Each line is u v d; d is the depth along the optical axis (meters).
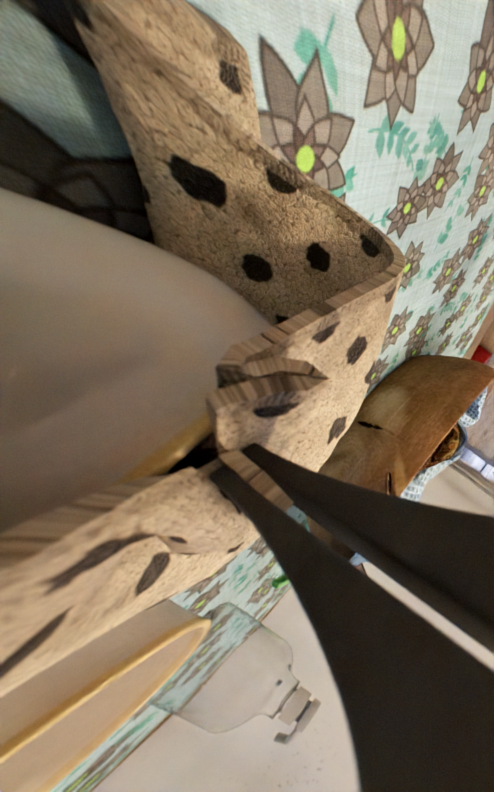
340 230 0.143
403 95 0.211
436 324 0.536
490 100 0.289
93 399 0.090
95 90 0.133
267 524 0.077
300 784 0.751
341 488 0.080
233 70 0.144
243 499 0.083
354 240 0.145
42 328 0.092
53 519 0.067
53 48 0.128
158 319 0.100
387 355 0.445
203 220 0.136
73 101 0.131
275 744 0.756
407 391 0.459
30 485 0.088
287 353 0.094
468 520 0.069
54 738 0.202
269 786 0.739
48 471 0.088
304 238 0.143
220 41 0.140
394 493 0.415
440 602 0.069
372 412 0.450
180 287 0.109
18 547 0.065
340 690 0.054
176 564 0.120
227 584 0.473
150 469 0.088
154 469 0.088
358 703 0.052
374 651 0.056
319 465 0.170
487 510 1.239
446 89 0.239
